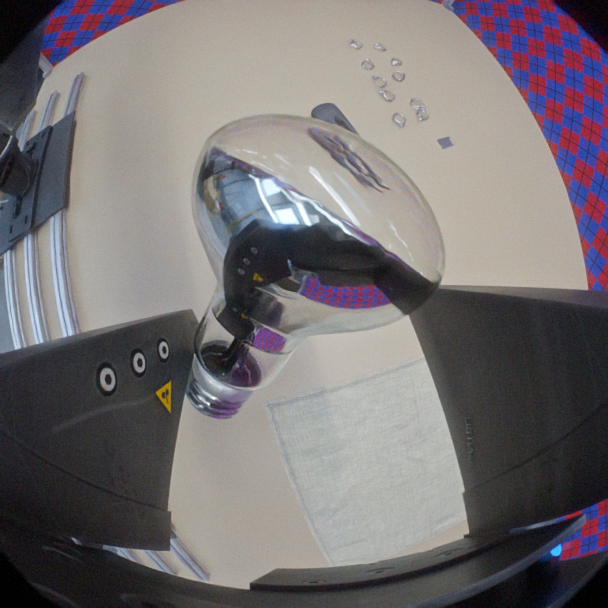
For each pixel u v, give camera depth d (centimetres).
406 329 32.7
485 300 5.1
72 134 26.0
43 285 26.7
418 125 32.4
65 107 23.4
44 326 26.1
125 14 21.6
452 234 33.2
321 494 32.0
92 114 26.3
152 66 27.2
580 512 24.6
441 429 33.8
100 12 15.9
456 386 6.6
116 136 27.4
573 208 37.0
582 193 32.8
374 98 31.6
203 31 27.8
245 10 28.3
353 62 31.1
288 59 29.9
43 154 22.5
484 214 33.9
